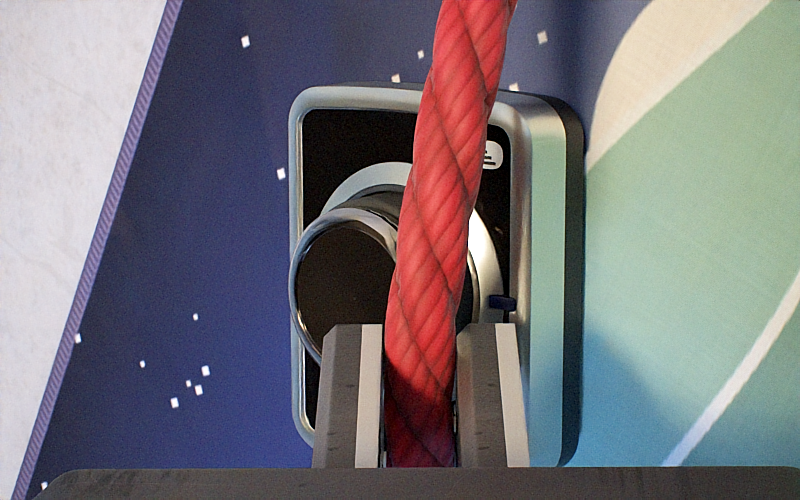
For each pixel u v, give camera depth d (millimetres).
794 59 302
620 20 321
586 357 335
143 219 398
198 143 385
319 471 243
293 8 364
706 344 319
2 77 422
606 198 327
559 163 321
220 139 381
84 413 418
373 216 320
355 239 322
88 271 410
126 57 398
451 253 291
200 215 387
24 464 433
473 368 291
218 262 386
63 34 408
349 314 326
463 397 285
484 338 300
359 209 322
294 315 333
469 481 241
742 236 312
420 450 303
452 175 289
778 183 307
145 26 393
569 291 328
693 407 323
